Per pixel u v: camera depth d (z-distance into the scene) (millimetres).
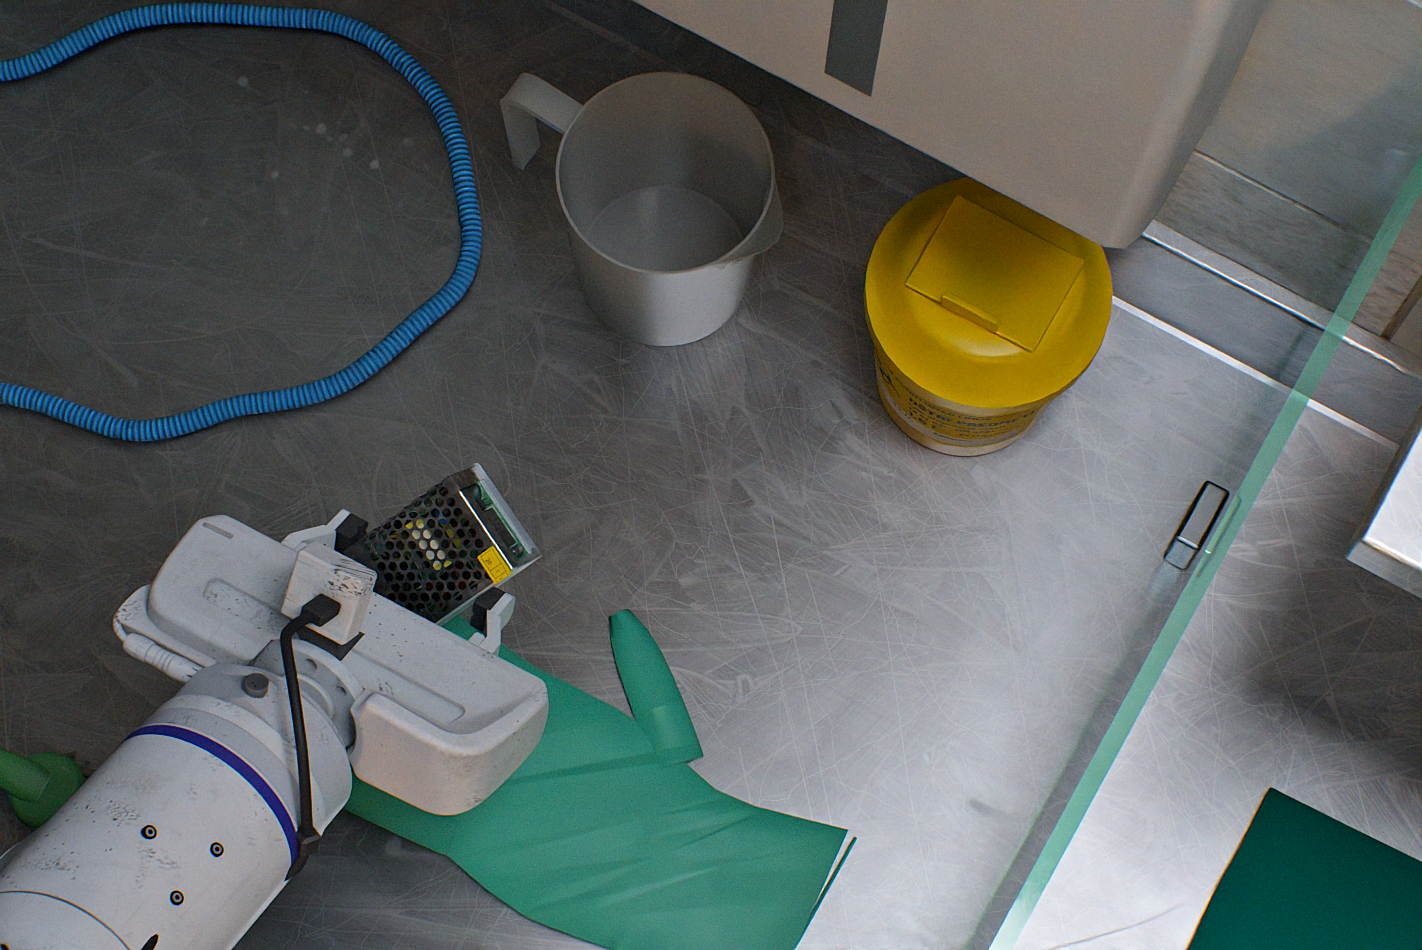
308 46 1879
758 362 1827
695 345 1829
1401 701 1775
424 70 1865
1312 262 1690
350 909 1737
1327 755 1766
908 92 1407
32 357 1823
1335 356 1752
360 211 1850
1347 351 1737
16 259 1840
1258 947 1725
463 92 1872
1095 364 1829
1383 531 1220
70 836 1405
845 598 1788
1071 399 1823
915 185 1847
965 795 1758
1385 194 1576
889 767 1762
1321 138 1559
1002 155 1414
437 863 1744
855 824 1753
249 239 1845
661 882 1731
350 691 1520
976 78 1357
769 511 1802
